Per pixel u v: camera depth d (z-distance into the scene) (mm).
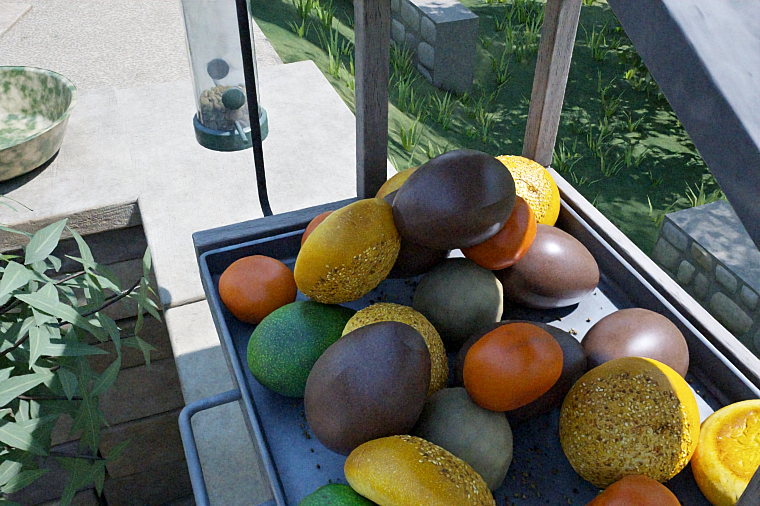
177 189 1010
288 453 410
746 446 376
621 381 373
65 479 1305
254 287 465
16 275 513
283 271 482
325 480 397
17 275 514
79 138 1116
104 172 1042
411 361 337
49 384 576
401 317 410
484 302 444
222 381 739
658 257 4047
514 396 349
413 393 339
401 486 296
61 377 568
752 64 155
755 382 426
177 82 1270
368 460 309
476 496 304
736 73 153
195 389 730
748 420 387
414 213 405
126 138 1118
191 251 903
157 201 987
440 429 360
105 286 706
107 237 1035
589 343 414
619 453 367
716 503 366
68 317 571
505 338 352
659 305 482
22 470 551
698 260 3768
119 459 1332
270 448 412
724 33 158
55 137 1017
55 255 1022
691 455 380
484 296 443
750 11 163
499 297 453
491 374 346
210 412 708
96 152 1084
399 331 342
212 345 778
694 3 161
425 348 346
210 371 749
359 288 420
